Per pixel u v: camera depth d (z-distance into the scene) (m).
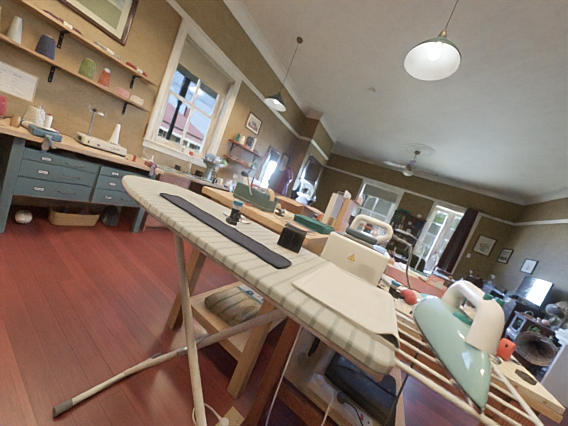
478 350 0.304
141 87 2.267
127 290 1.378
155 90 2.386
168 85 2.465
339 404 0.821
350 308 0.379
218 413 0.899
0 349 0.808
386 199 6.778
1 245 1.314
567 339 2.151
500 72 2.228
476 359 0.296
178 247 0.682
